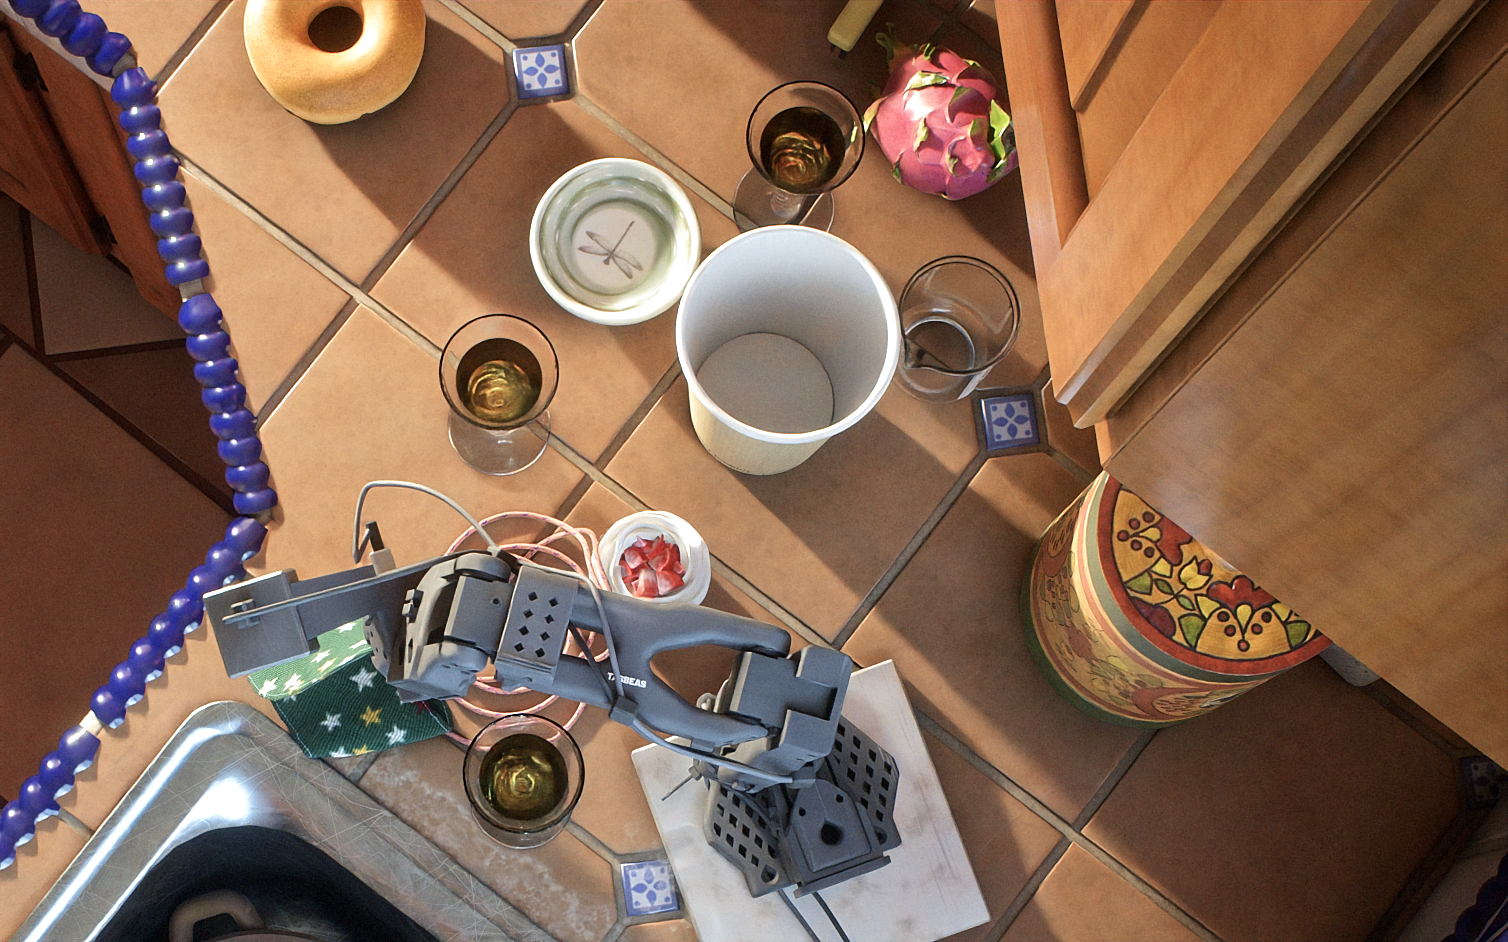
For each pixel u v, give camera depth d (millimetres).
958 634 1517
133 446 2461
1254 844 1507
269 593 1266
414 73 1523
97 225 2245
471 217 1540
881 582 1522
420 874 1498
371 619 1331
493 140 1544
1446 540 910
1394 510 918
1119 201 919
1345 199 762
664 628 1254
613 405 1529
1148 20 877
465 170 1545
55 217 2267
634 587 1475
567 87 1548
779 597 1519
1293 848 1507
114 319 2473
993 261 1540
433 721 1492
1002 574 1521
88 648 2442
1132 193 902
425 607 1282
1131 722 1495
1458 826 1511
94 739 1506
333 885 1613
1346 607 1026
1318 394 878
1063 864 1505
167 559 2451
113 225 2119
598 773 1508
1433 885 1506
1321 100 725
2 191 2487
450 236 1538
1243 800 1509
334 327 1535
